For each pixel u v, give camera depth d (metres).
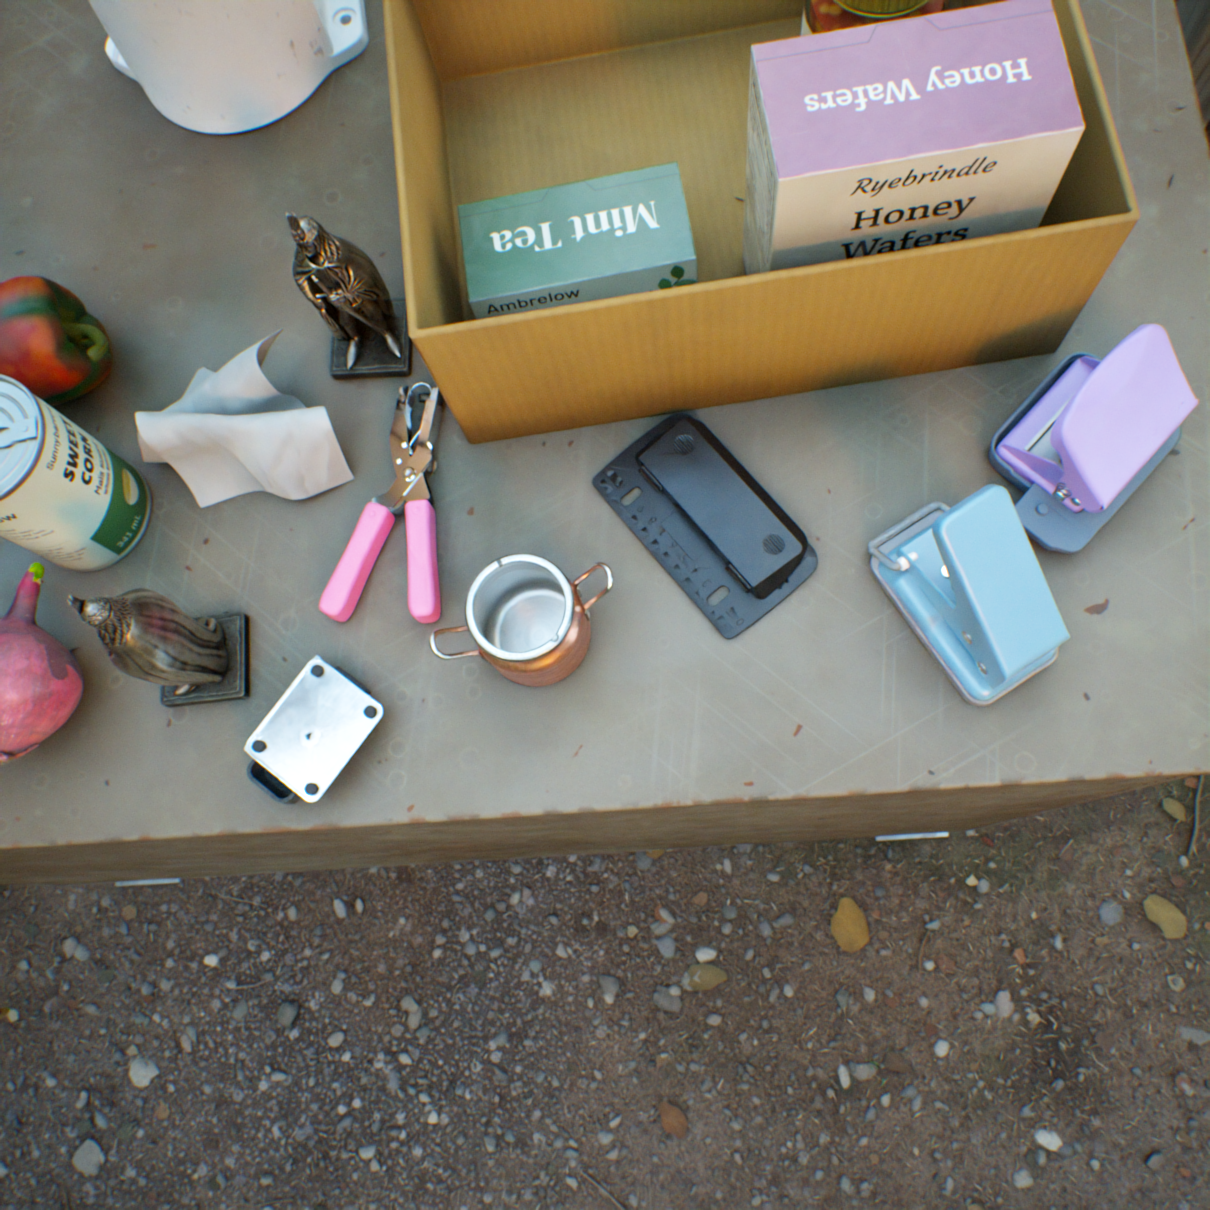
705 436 0.617
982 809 0.937
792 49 0.489
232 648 0.617
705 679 0.595
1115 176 0.511
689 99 0.688
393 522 0.634
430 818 0.590
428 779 0.595
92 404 0.678
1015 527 0.509
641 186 0.589
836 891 1.469
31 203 0.723
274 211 0.703
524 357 0.552
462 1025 1.471
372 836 0.846
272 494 0.650
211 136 0.723
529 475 0.637
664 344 0.557
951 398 0.624
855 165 0.472
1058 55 0.475
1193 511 0.593
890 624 0.593
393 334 0.660
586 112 0.693
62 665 0.587
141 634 0.531
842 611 0.597
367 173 0.703
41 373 0.620
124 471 0.631
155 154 0.724
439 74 0.704
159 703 0.622
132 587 0.643
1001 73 0.476
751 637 0.599
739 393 0.623
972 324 0.578
